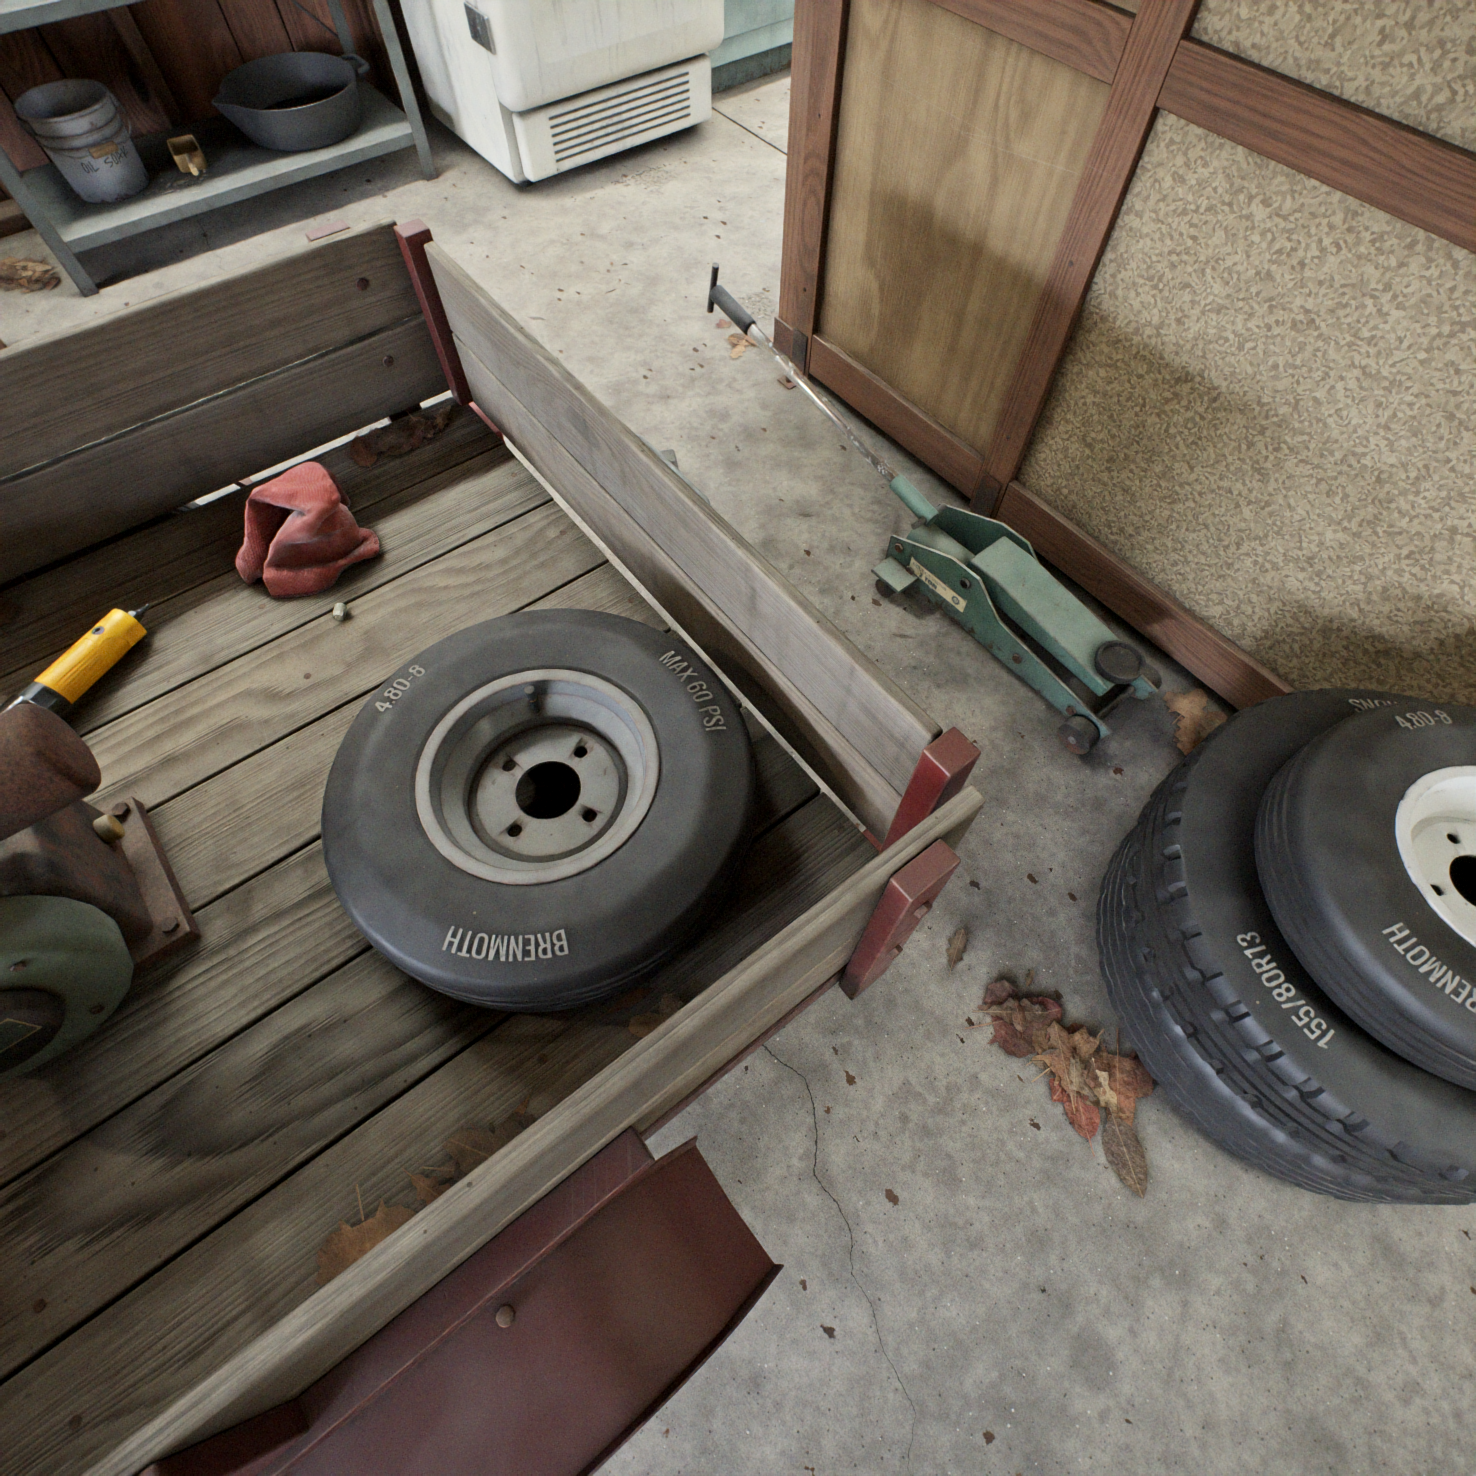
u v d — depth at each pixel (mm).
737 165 2257
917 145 1255
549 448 985
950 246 1306
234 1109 693
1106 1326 928
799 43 1349
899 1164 1010
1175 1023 916
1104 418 1249
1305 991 803
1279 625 1199
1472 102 757
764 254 2034
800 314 1666
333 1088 702
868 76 1260
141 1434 402
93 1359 606
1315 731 957
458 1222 453
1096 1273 954
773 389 1768
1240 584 1214
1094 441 1285
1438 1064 741
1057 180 1109
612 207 2141
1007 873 1206
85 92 1860
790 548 1532
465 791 772
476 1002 684
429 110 2408
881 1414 887
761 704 871
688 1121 1033
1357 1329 928
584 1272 585
